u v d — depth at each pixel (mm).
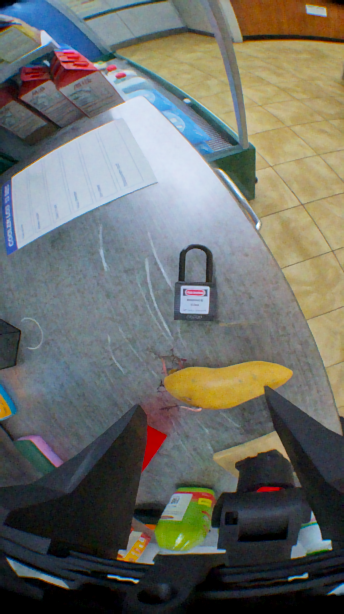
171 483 263
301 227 1010
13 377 329
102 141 278
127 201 269
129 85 585
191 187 249
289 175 1007
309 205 992
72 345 292
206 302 230
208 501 214
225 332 244
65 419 303
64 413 303
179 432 258
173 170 254
